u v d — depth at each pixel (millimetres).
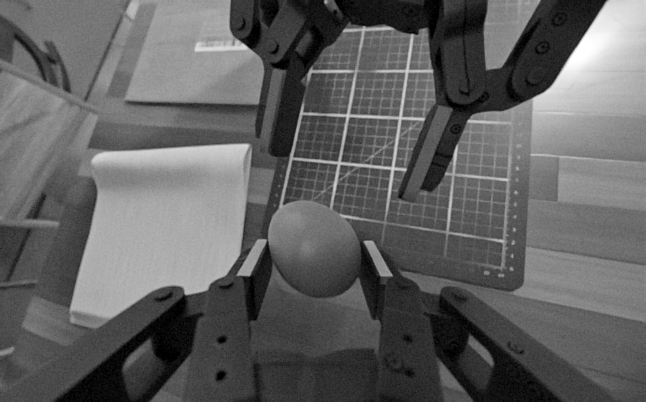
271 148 106
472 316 70
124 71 312
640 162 167
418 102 210
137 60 310
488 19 211
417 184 89
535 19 79
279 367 53
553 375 53
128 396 59
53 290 266
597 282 160
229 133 253
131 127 289
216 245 226
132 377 68
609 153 173
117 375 56
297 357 57
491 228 178
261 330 204
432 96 208
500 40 205
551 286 165
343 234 104
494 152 188
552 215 173
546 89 71
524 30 86
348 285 105
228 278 82
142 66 300
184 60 285
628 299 154
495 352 61
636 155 169
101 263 251
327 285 99
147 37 309
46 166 760
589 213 168
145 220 251
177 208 244
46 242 1321
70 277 264
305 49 110
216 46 277
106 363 53
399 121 211
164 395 213
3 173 767
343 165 215
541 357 57
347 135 220
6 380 256
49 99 789
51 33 1702
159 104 286
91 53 1549
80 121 785
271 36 94
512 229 175
